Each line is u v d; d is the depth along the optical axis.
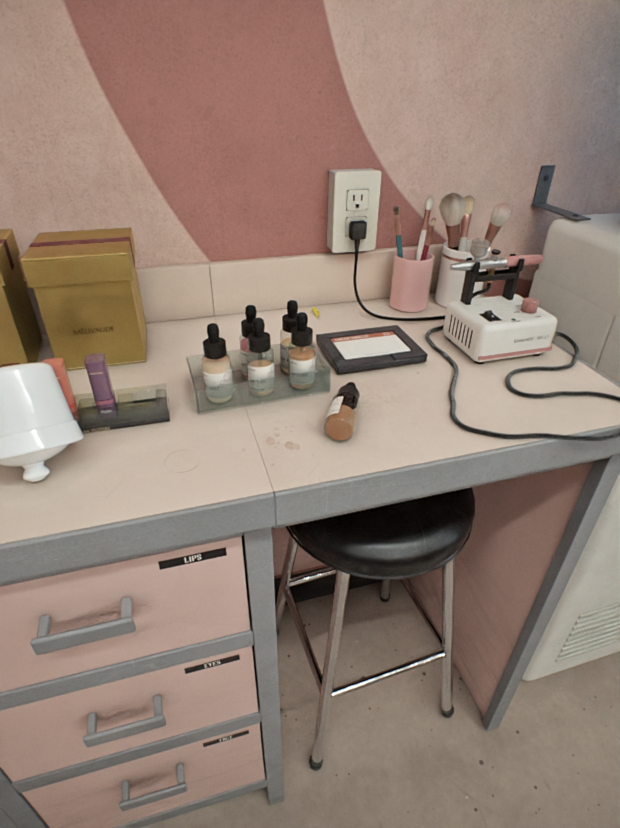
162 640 0.589
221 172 0.724
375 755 1.024
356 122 0.738
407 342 0.715
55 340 0.644
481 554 0.994
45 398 0.463
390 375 0.669
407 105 0.745
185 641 0.603
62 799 0.727
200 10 0.617
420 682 1.148
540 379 0.664
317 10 0.650
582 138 0.851
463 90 0.755
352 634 1.245
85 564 0.459
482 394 0.632
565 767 1.008
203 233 0.763
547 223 0.923
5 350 0.625
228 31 0.636
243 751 0.802
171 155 0.694
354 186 0.753
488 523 0.953
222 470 0.508
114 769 0.721
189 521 0.466
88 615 0.531
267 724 0.771
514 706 1.106
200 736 0.734
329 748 1.034
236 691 0.697
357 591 1.349
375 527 0.741
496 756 1.024
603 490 0.678
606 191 0.921
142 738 0.696
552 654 1.072
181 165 0.704
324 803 0.955
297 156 0.741
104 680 0.597
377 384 0.649
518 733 1.060
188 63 0.643
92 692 0.607
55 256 0.590
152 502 0.470
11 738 0.612
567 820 0.935
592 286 0.775
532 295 0.907
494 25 0.718
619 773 0.999
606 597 0.993
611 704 1.110
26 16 0.575
